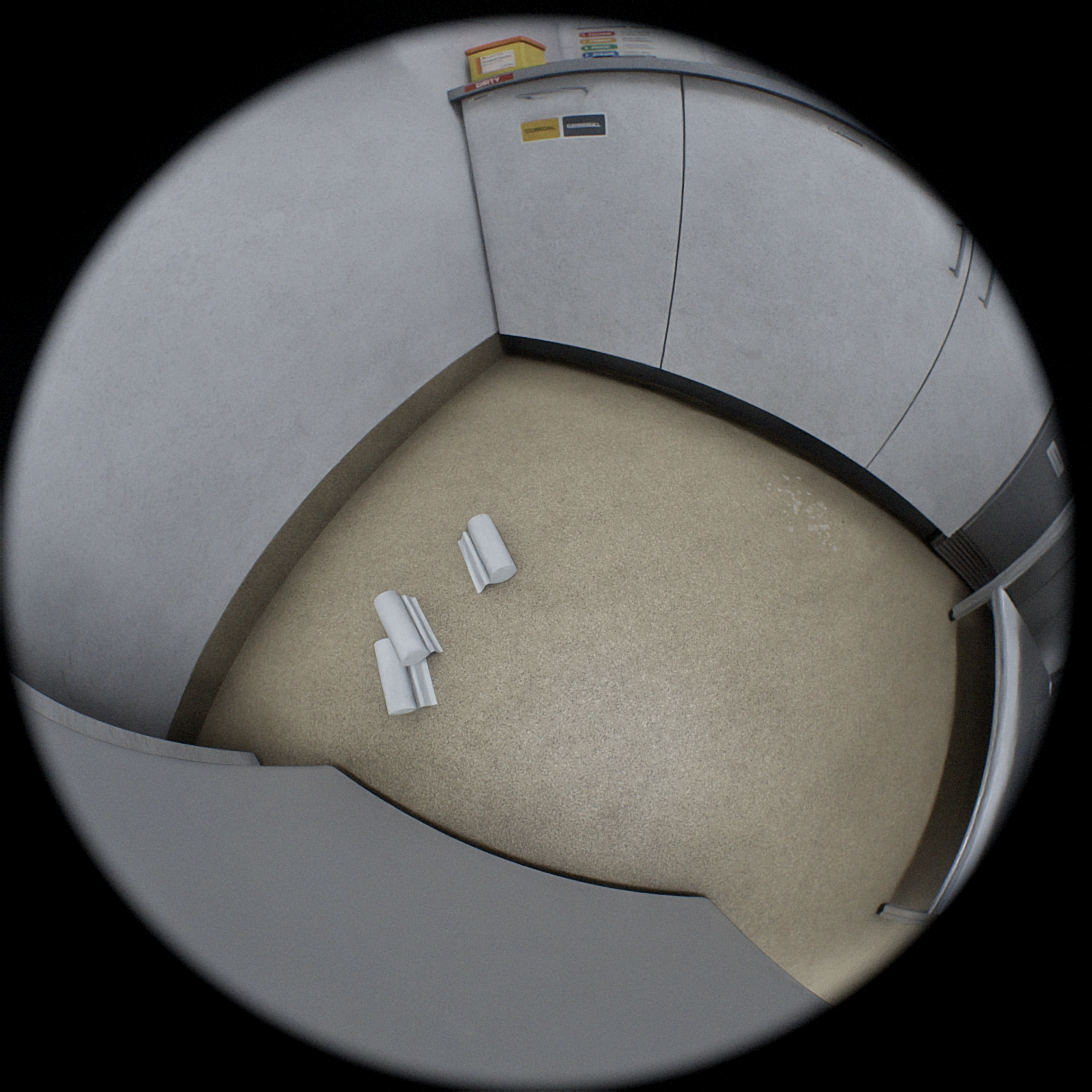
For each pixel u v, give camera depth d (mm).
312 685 504
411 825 342
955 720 260
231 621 505
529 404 818
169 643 358
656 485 657
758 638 485
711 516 611
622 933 183
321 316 425
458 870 267
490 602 564
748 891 265
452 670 511
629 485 662
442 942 129
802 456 680
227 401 351
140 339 140
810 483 636
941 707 301
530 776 422
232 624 508
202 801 127
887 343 288
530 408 809
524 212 488
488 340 862
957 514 348
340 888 147
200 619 429
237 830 132
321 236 309
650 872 323
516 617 547
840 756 349
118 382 137
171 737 348
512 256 613
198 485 360
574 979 105
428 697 484
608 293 604
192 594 402
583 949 152
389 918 137
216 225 130
